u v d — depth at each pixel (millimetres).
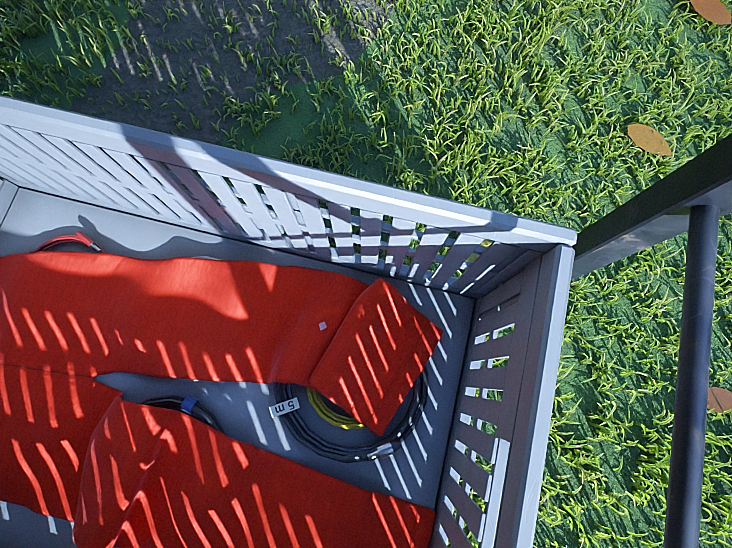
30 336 459
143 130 300
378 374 446
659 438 601
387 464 443
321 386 422
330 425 452
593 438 600
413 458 445
